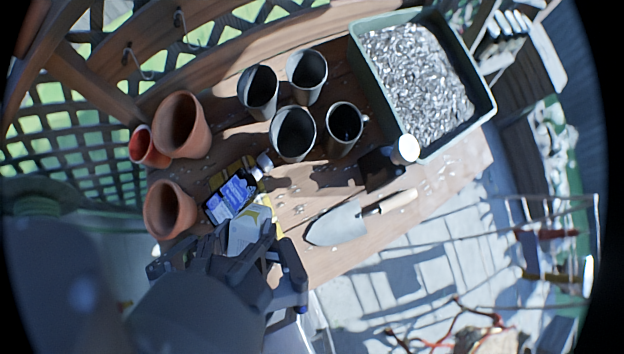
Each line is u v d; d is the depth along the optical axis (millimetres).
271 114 456
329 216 431
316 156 463
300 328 376
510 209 1315
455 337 747
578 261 685
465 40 498
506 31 432
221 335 65
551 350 778
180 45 379
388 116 414
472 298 1182
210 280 83
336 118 440
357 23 425
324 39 527
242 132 472
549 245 1003
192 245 157
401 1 467
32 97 175
